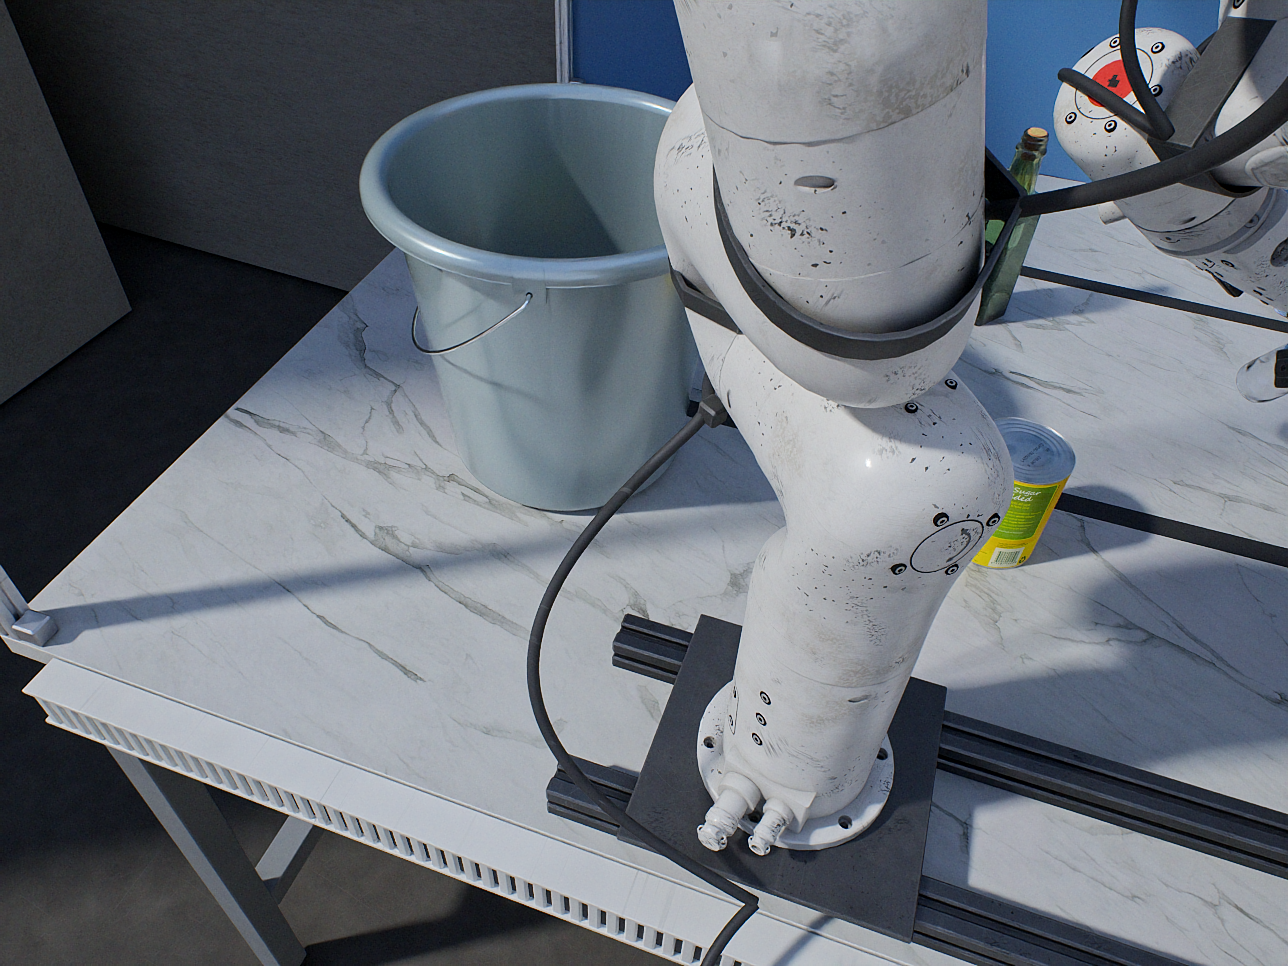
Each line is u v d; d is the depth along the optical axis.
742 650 0.522
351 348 0.958
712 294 0.440
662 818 0.581
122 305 2.233
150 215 2.442
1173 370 0.984
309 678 0.683
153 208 2.420
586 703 0.677
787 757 0.530
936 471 0.368
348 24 1.854
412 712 0.667
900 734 0.628
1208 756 0.666
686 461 0.859
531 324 0.641
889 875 0.561
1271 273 0.583
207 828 0.950
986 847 0.613
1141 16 1.126
